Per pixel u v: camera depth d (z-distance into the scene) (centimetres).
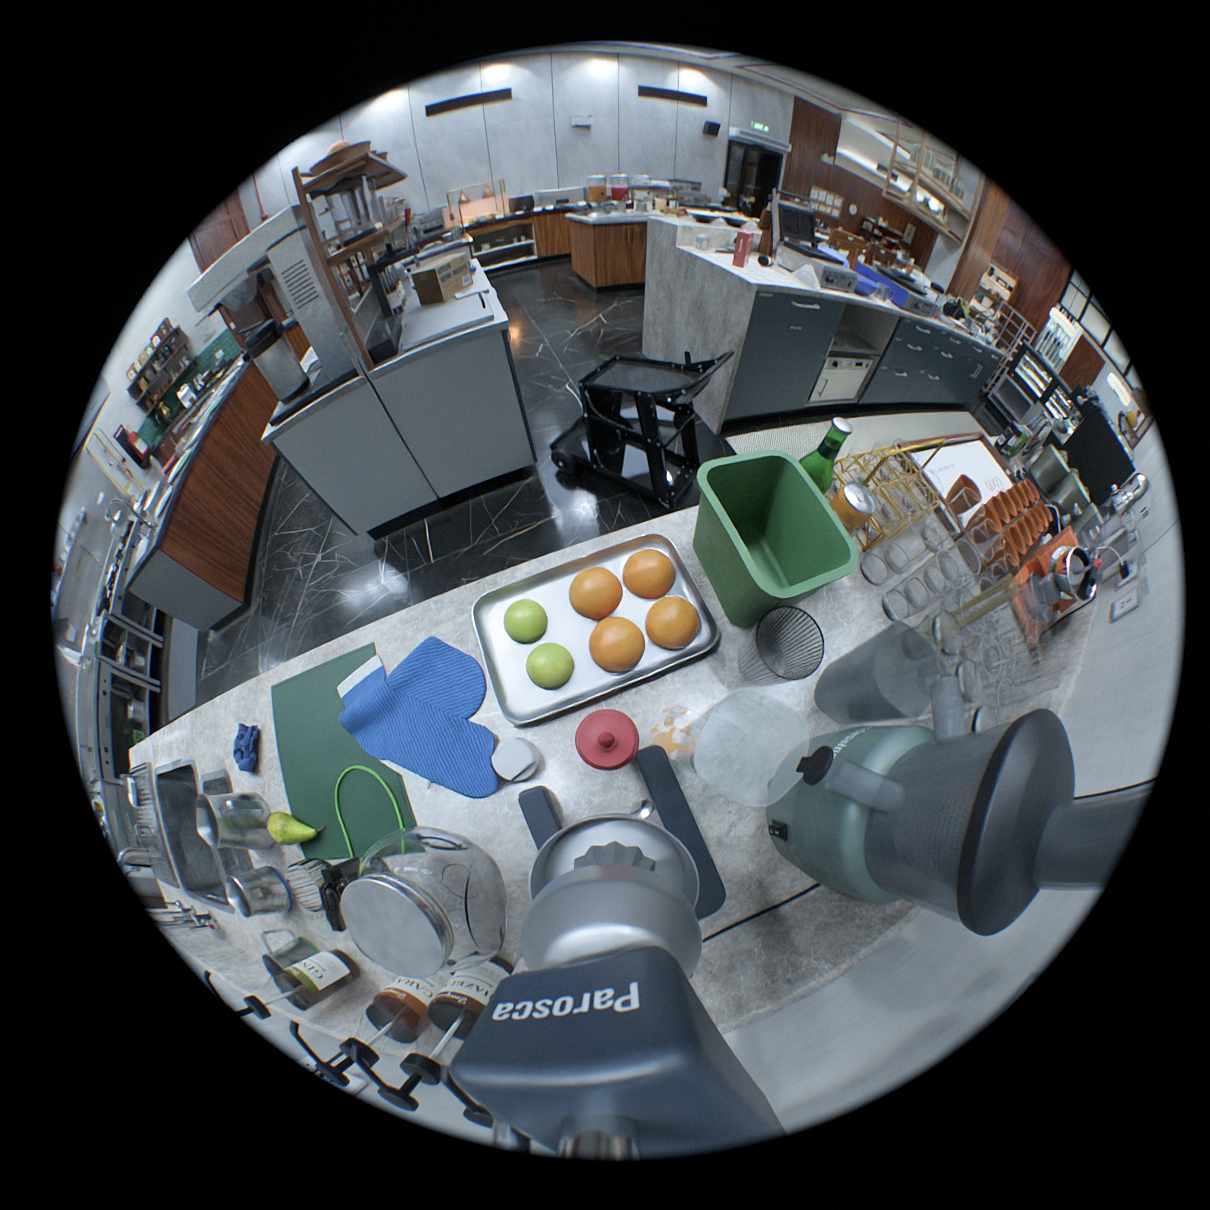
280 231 26.0
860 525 41.6
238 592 141.5
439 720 42.6
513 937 32.1
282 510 183.0
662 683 46.0
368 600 155.5
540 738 43.3
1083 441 50.2
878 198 260.1
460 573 160.5
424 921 19.1
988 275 144.6
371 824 37.1
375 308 103.9
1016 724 12.0
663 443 135.9
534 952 10.9
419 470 144.9
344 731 42.1
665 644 46.2
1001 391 234.2
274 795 36.6
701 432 195.4
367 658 46.6
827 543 40.2
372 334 96.2
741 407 180.4
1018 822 8.2
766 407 185.8
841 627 48.6
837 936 22.3
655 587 48.4
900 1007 8.0
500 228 277.7
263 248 26.8
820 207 323.0
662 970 6.9
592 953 10.2
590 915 11.8
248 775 37.1
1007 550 46.7
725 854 37.2
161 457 151.8
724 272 114.5
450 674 45.6
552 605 49.8
